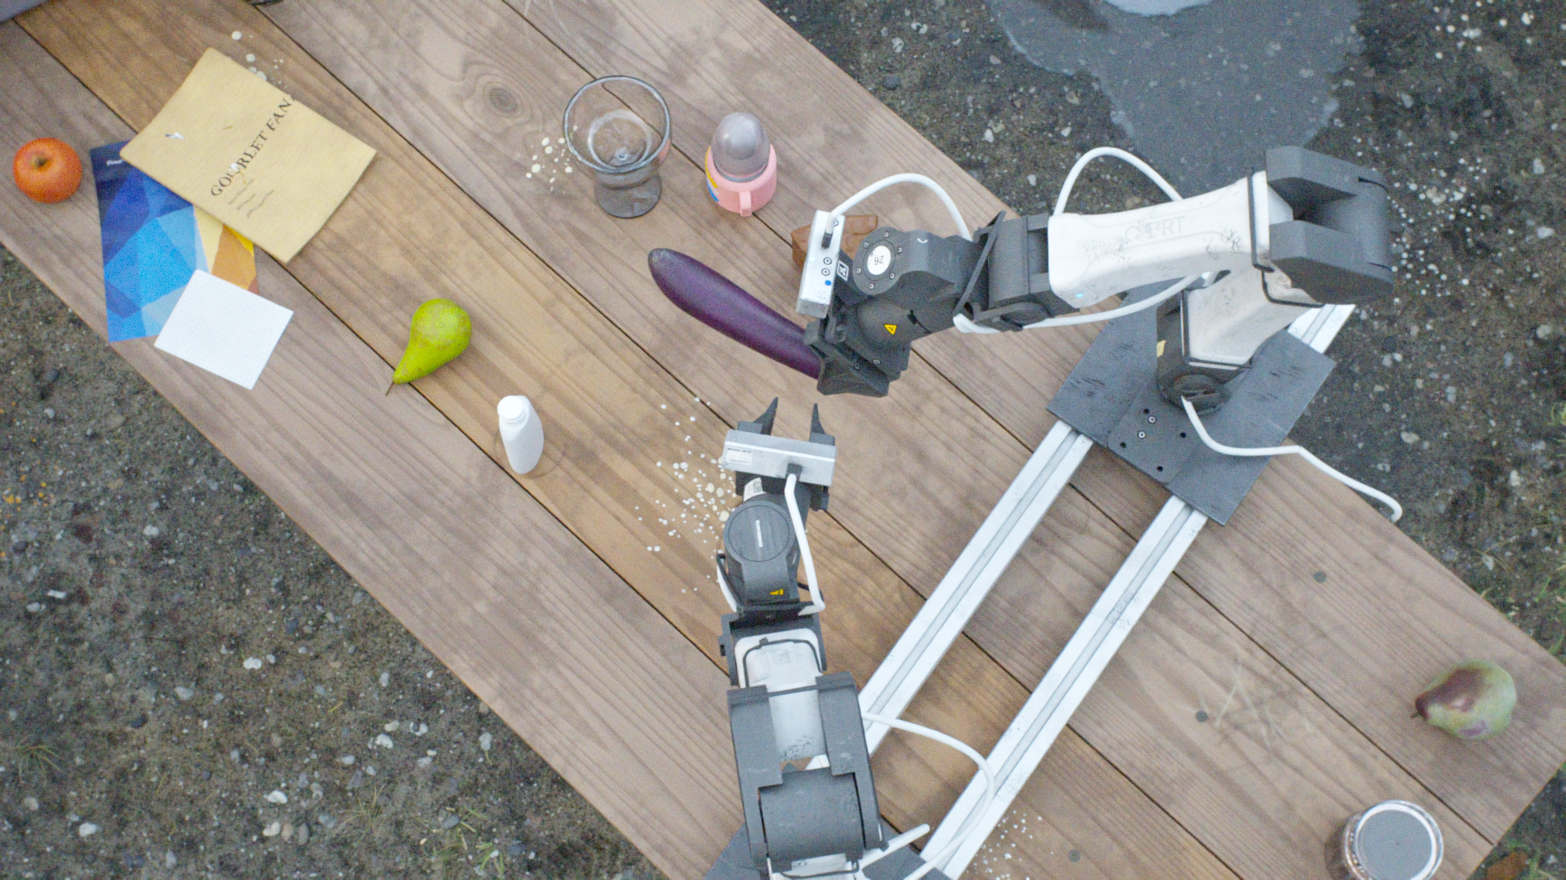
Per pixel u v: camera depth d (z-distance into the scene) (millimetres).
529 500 1999
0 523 2785
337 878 2647
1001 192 2908
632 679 1948
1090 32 2978
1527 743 1922
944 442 2012
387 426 2022
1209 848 1899
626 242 2075
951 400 2024
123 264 2073
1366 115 2936
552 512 1996
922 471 2003
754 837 1459
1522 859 2635
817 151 2101
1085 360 1985
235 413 2027
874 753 1926
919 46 2974
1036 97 2949
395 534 1991
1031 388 2026
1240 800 1910
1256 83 2952
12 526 2784
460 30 2144
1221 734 1928
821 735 1518
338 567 2763
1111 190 2907
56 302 2875
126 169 2101
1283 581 1969
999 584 1971
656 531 1989
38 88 2130
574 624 1964
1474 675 1871
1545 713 1930
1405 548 1977
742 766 1472
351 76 2130
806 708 1515
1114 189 2907
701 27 2142
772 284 2060
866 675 1947
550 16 2148
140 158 2090
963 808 1871
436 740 2696
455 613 1968
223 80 2119
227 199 2079
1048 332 2043
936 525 1988
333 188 2089
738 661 1673
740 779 1469
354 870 2649
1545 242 2878
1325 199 1602
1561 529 2761
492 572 1979
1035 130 2935
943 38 2977
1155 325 1994
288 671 2724
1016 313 1689
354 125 2114
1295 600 1963
